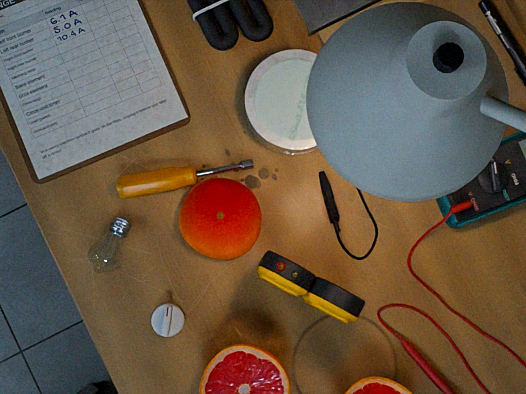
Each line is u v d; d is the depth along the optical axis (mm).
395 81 488
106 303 973
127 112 999
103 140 993
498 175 952
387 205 999
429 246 994
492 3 1036
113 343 967
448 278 990
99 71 1004
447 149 523
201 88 1010
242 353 913
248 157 1001
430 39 472
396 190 556
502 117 513
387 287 986
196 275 981
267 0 1027
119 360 965
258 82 964
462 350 979
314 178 1000
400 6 564
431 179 546
